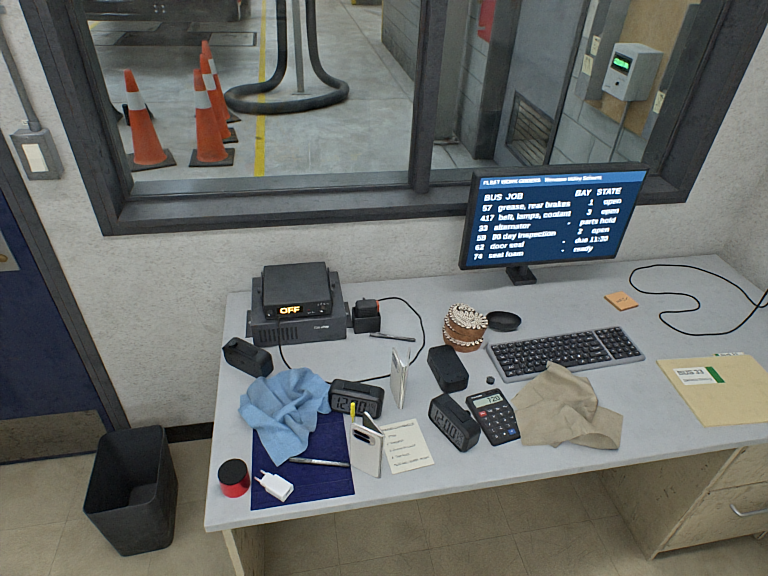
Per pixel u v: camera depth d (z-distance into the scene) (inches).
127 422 72.95
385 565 65.12
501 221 56.50
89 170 50.08
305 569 64.29
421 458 44.77
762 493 59.52
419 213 60.53
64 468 73.93
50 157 47.29
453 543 67.76
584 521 71.04
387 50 293.54
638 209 67.26
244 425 46.78
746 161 65.76
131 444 67.20
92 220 53.79
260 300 55.85
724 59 57.47
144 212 55.07
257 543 59.58
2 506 69.02
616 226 60.20
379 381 51.83
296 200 58.82
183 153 164.93
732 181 67.39
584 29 104.30
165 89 217.30
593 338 57.18
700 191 67.39
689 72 62.54
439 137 181.32
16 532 66.34
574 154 111.65
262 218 56.44
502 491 74.15
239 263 60.58
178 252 58.10
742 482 56.40
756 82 58.85
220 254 59.32
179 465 75.15
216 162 158.52
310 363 53.41
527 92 144.28
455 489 43.13
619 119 94.46
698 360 55.98
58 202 51.92
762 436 48.45
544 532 69.53
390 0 277.73
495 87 157.24
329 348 55.32
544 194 55.36
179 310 63.13
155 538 63.15
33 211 51.53
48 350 62.59
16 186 49.69
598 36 95.46
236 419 47.28
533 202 55.74
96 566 63.46
